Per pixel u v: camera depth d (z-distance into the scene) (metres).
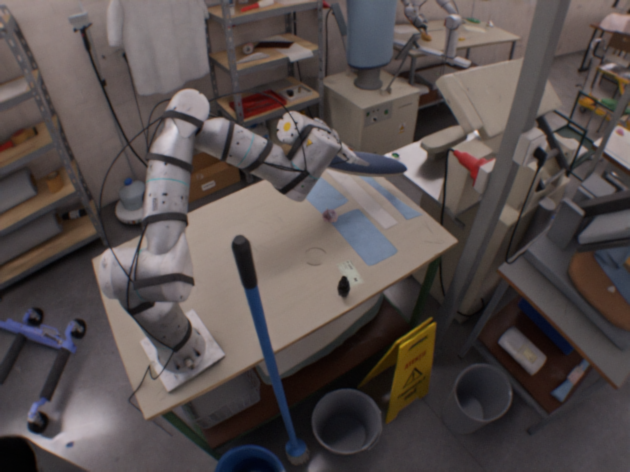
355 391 1.592
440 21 3.358
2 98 1.548
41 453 1.104
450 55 2.552
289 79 2.954
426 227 1.438
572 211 1.263
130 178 2.520
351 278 1.288
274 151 1.059
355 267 1.318
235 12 2.069
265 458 1.494
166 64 2.081
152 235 0.799
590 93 3.908
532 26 0.761
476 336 1.752
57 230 2.321
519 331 1.759
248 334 1.154
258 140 1.038
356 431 1.700
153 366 1.061
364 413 1.652
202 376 1.060
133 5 1.729
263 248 1.381
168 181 0.823
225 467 1.418
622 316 1.082
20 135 1.827
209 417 1.423
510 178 1.089
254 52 2.443
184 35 2.057
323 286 1.270
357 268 1.316
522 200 1.468
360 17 2.267
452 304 1.589
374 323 1.873
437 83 1.373
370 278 1.288
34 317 1.982
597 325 1.183
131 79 2.232
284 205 1.527
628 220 0.990
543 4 0.705
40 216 2.244
